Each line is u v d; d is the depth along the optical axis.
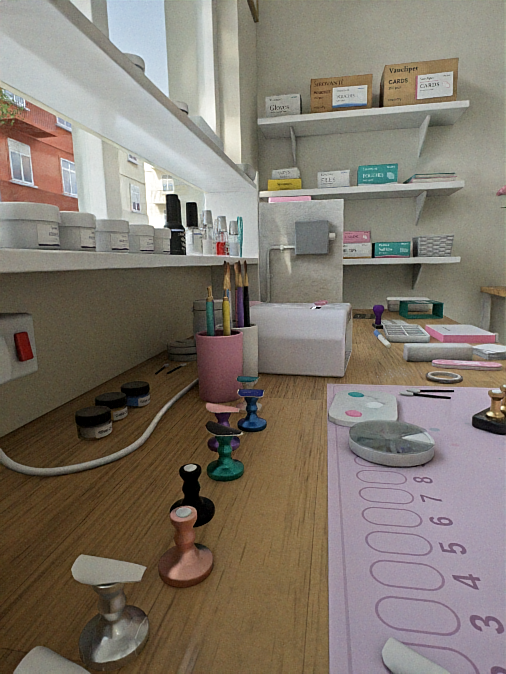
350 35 1.626
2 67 0.354
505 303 1.688
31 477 0.312
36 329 0.430
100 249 0.373
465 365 0.586
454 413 0.418
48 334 0.448
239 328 0.510
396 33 1.596
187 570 0.205
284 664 0.163
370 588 0.197
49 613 0.189
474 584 0.198
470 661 0.161
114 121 0.493
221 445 0.305
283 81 1.698
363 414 0.404
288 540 0.235
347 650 0.166
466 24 1.550
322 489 0.287
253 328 0.520
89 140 0.715
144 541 0.237
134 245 0.428
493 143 1.600
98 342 0.544
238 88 1.405
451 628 0.175
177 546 0.209
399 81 1.452
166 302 0.764
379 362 0.638
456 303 1.722
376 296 1.776
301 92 1.693
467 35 1.556
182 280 0.844
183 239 0.564
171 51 1.424
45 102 0.431
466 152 1.622
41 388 0.438
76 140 0.719
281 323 0.576
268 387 0.523
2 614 0.189
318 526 0.247
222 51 1.394
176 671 0.161
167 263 0.461
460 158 1.629
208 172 0.779
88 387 0.522
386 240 1.730
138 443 0.356
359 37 1.621
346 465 0.316
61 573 0.213
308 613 0.186
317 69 1.668
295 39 1.664
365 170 1.553
